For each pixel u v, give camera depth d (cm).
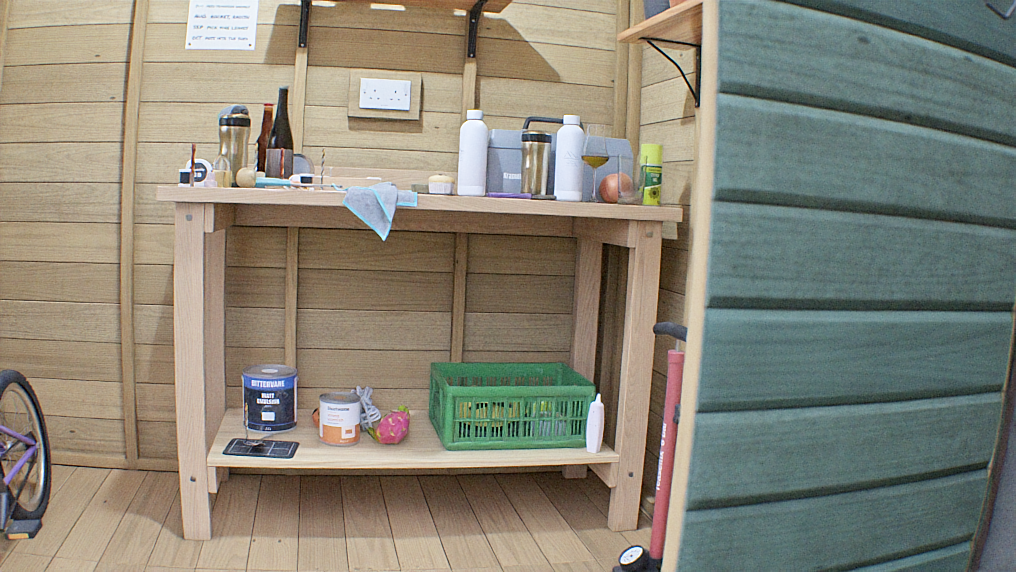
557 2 237.9
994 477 113.7
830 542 93.7
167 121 217.2
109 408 222.2
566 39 239.9
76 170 212.7
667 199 220.8
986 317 96.2
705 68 86.8
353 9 225.2
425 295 239.4
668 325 175.5
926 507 97.2
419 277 238.4
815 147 86.7
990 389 98.3
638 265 196.6
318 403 236.0
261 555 176.7
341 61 226.3
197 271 174.1
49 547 162.2
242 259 226.6
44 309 214.6
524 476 245.7
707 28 86.0
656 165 199.2
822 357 89.9
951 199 92.3
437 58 232.2
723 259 85.5
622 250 244.7
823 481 92.1
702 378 86.7
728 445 88.3
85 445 221.4
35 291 213.5
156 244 220.5
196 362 176.2
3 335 212.2
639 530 205.3
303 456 187.4
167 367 224.9
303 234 229.7
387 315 237.6
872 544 95.5
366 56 227.7
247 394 203.3
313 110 226.2
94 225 215.7
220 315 217.3
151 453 226.3
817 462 91.5
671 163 218.3
